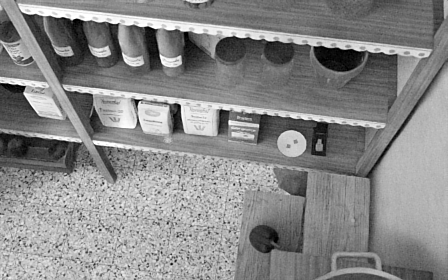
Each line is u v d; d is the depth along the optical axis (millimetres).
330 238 1568
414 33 1095
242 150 1764
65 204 2143
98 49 1380
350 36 1094
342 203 1612
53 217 2121
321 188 1632
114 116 1722
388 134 1440
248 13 1121
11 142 2183
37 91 1684
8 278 2025
